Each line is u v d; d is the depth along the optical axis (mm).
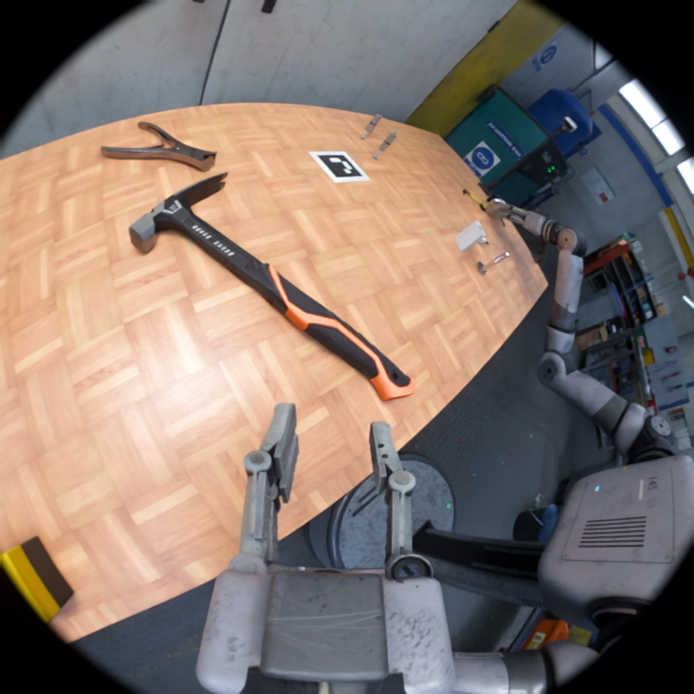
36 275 172
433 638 51
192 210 292
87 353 196
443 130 1007
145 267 248
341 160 457
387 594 69
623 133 1722
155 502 190
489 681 108
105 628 364
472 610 1028
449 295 457
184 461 217
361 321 353
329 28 336
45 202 184
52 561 103
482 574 463
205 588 635
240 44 304
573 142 1181
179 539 187
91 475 165
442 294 448
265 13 245
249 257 287
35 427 143
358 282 371
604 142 2077
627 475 261
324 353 316
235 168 342
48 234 185
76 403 177
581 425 2323
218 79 376
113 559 143
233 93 443
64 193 202
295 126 443
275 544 120
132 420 204
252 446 251
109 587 127
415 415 347
